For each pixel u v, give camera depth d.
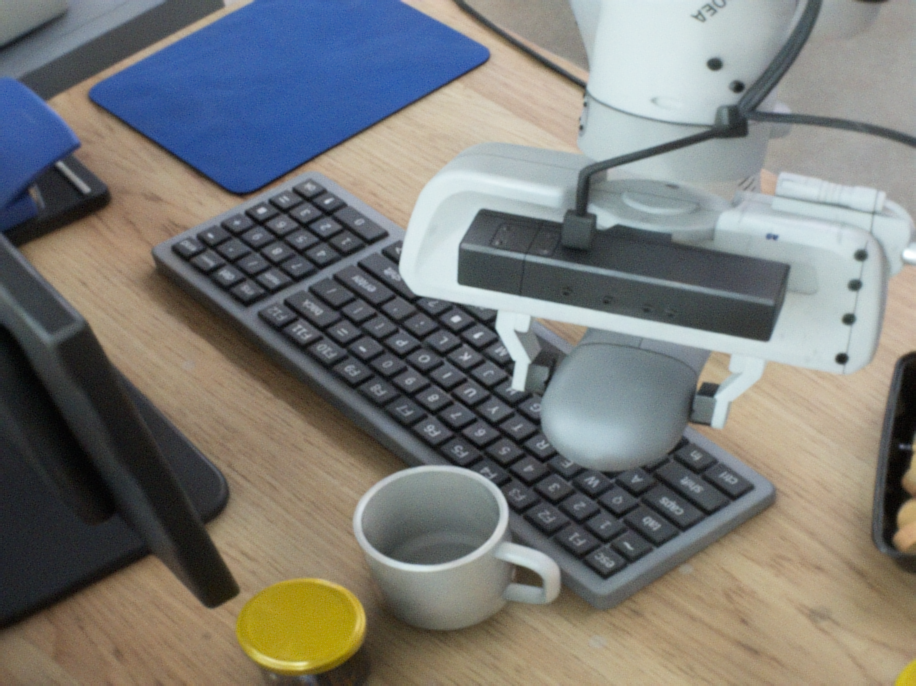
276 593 1.231
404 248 0.968
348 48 1.656
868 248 0.915
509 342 0.986
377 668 1.260
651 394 0.971
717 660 1.239
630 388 0.972
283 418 1.404
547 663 1.251
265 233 1.495
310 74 1.639
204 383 1.433
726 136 0.887
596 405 0.970
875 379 1.375
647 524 1.286
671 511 1.292
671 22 0.872
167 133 1.608
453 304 1.440
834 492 1.316
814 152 2.556
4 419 1.137
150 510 1.086
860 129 0.874
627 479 1.313
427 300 1.437
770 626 1.252
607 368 0.981
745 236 0.925
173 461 1.373
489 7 2.810
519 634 1.267
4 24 1.716
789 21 0.891
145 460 1.056
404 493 1.270
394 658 1.264
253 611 1.223
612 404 0.969
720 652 1.243
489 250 0.889
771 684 1.224
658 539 1.277
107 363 0.996
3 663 1.289
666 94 0.886
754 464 1.338
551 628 1.268
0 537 1.343
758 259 0.887
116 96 1.646
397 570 1.215
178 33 1.698
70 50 1.731
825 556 1.283
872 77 2.640
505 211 0.952
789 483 1.324
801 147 2.564
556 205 0.930
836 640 1.240
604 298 0.887
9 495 1.367
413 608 1.248
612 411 0.968
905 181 2.506
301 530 1.338
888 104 2.602
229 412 1.413
